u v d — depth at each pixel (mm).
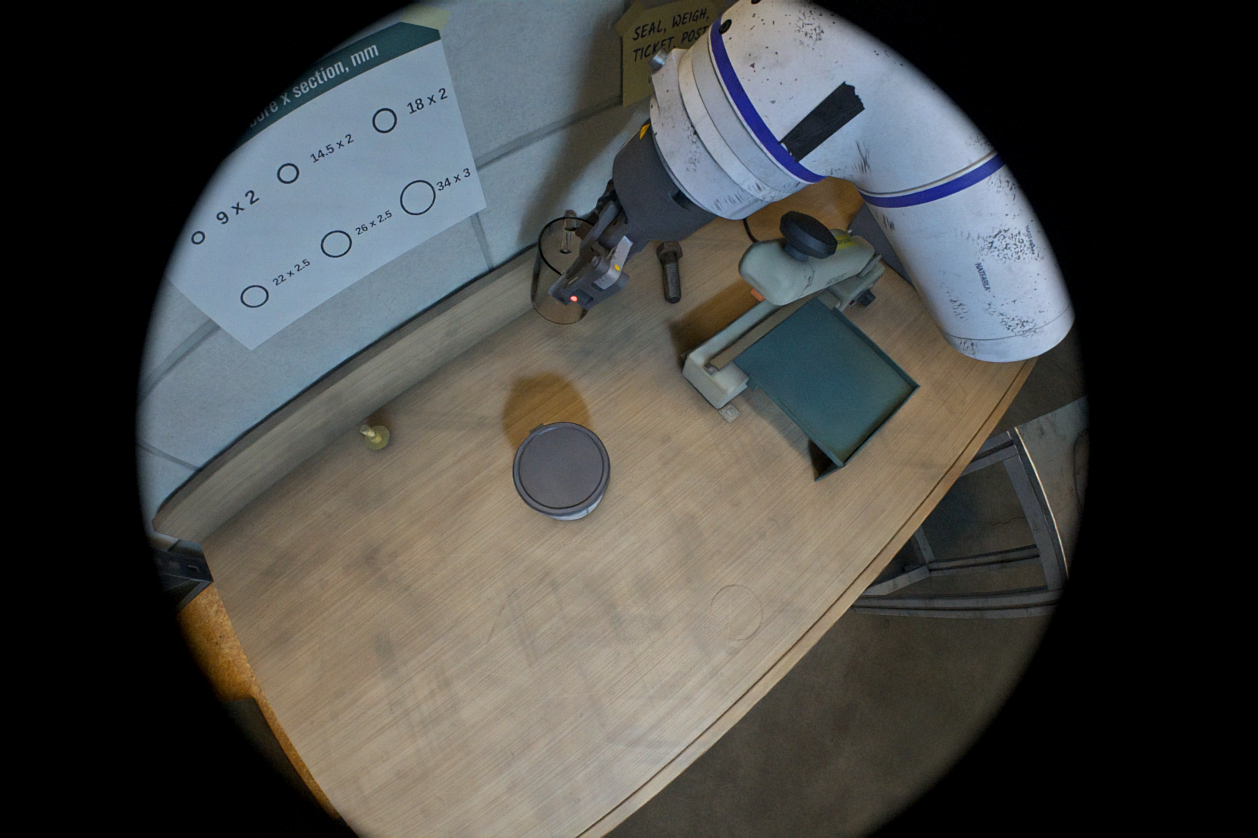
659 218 254
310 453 521
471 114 359
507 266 527
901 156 157
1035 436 546
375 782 397
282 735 471
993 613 639
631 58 409
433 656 448
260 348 393
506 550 491
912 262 211
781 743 1158
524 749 417
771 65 151
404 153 346
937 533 1381
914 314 619
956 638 1253
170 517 411
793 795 1102
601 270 272
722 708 433
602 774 409
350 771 399
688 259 647
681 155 205
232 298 332
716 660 451
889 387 500
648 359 583
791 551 493
